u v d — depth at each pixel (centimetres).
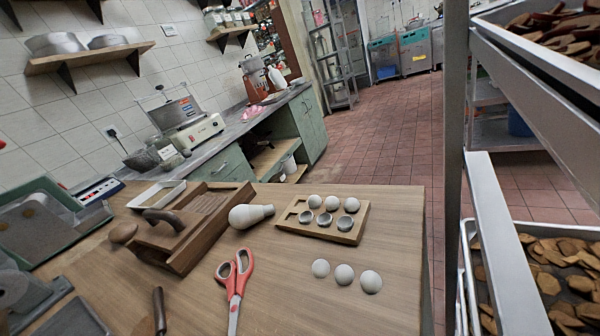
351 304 27.8
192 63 178.0
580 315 25.8
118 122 135.3
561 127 7.3
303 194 52.5
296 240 40.5
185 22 173.9
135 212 79.7
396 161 193.7
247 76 191.8
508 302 17.5
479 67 155.2
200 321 33.1
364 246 34.4
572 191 115.9
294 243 40.1
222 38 193.0
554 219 107.0
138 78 145.1
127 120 139.3
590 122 6.1
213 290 37.3
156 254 47.5
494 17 23.5
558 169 130.2
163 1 160.0
